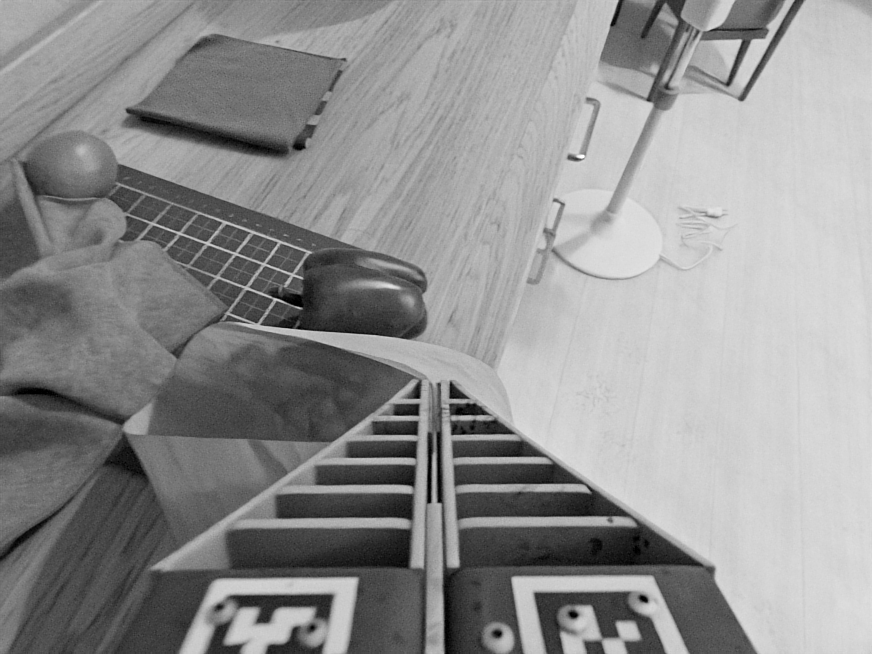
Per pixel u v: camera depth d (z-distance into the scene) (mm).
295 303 363
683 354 1453
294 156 513
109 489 342
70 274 355
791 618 1126
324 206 482
